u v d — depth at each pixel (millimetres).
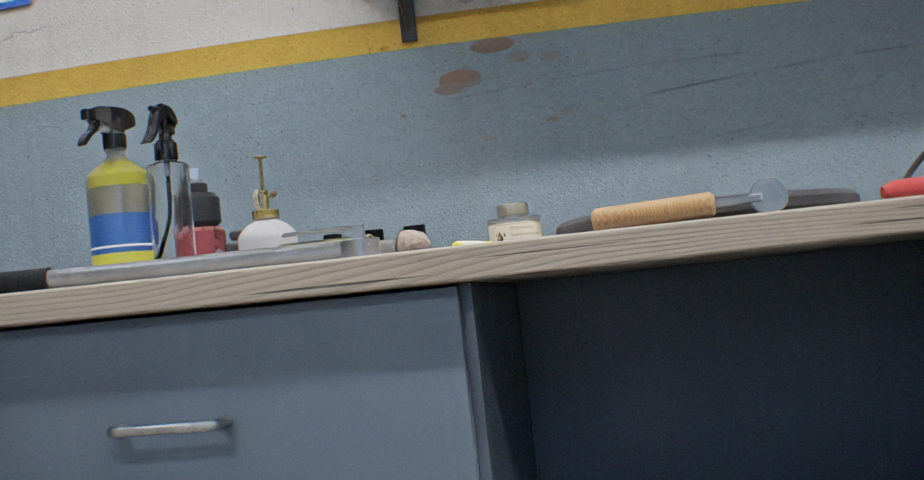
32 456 1122
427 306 1074
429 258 1056
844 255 1612
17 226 1801
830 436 1602
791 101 1644
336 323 1086
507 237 1447
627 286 1653
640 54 1678
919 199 998
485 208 1698
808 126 1638
